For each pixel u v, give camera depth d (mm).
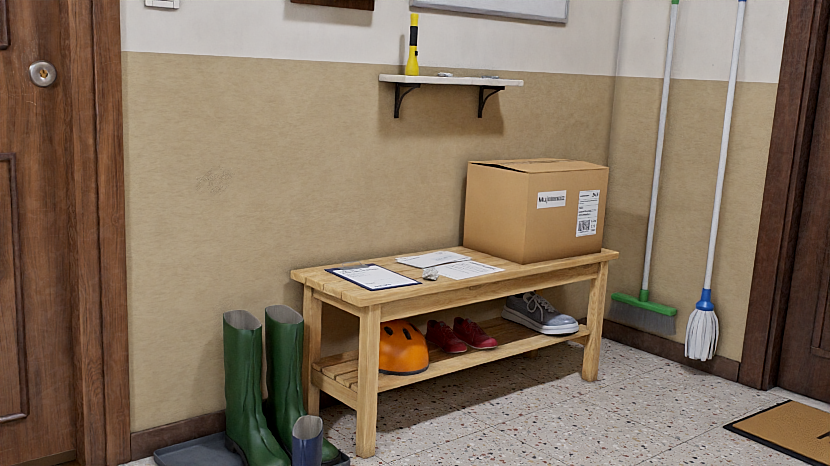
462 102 2642
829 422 2517
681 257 2994
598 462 2219
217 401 2250
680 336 3028
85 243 1933
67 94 1875
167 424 2158
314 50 2245
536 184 2467
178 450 2160
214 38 2050
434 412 2493
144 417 2116
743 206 2791
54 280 1972
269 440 2103
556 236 2569
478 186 2622
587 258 2639
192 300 2144
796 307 2742
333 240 2407
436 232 2673
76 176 1892
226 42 2073
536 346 2601
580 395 2683
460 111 2643
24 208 1897
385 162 2480
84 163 1898
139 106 1958
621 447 2315
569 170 2549
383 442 2277
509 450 2265
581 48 2977
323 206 2361
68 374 2036
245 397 2117
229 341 2106
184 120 2038
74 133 1871
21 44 1829
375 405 2165
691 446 2343
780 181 2669
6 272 1897
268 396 2237
